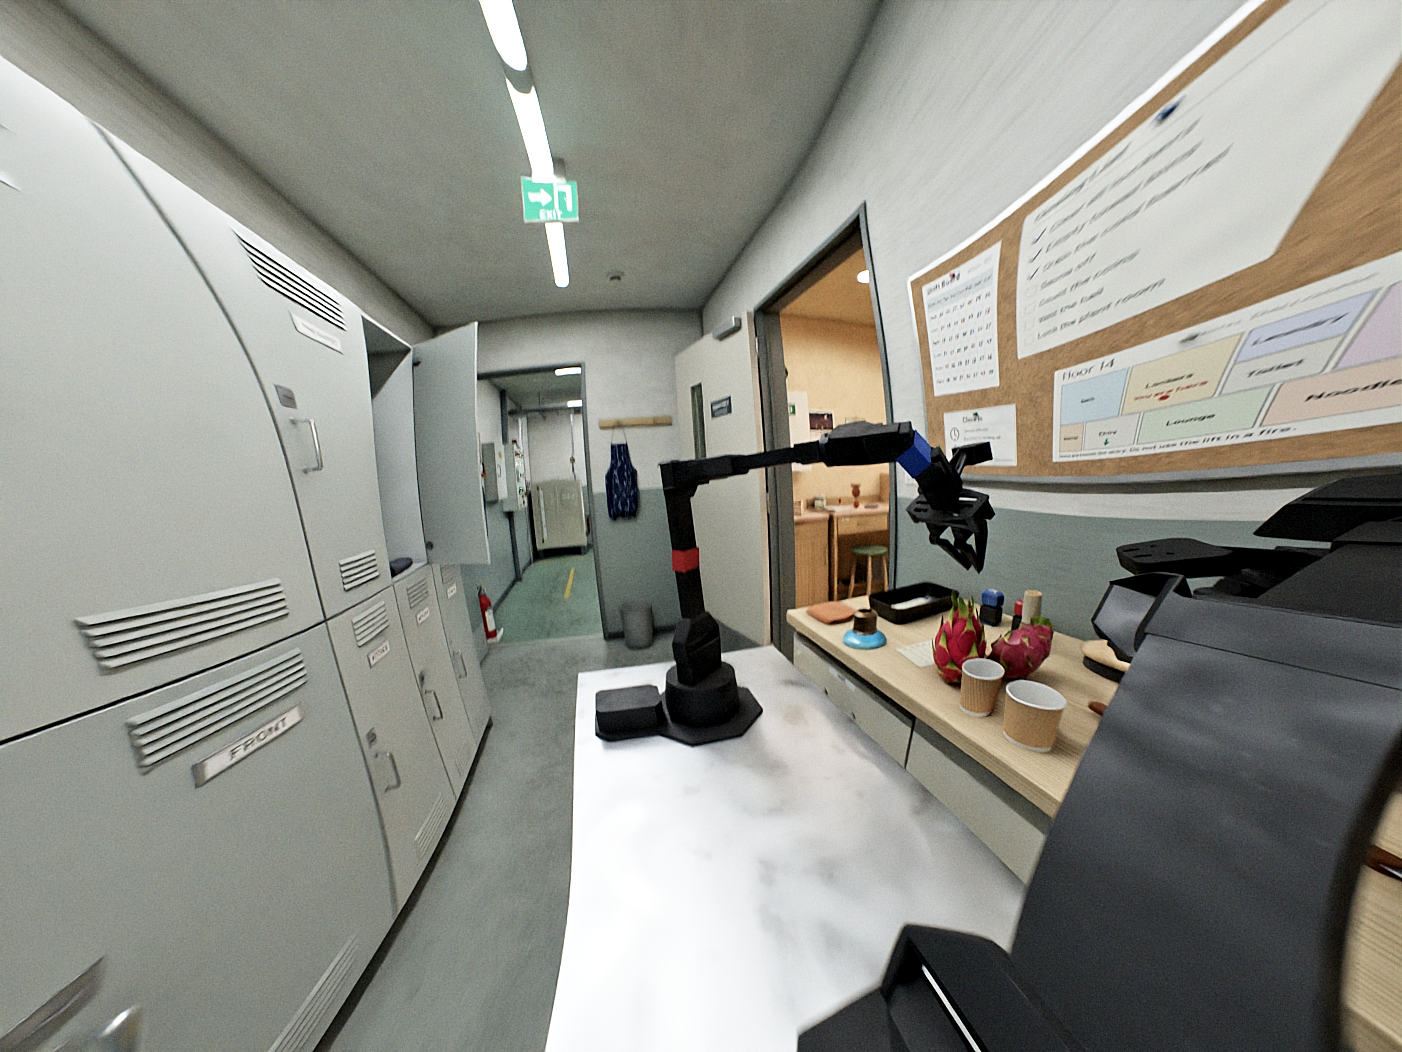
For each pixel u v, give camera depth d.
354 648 0.848
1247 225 0.473
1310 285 0.446
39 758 0.480
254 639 0.617
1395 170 0.434
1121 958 0.163
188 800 0.560
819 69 1.020
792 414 2.968
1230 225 0.480
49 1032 0.523
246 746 0.604
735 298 2.201
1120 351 0.532
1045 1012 0.165
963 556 0.515
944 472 0.437
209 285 0.657
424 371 1.288
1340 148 0.451
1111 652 0.498
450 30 0.951
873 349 3.281
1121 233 0.538
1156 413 0.506
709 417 2.443
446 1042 0.783
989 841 0.413
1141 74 0.564
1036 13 0.671
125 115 1.101
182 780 0.554
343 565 0.845
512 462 4.640
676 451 3.015
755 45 0.964
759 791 0.510
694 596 0.697
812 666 0.898
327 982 0.763
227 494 0.605
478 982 0.835
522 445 6.035
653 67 0.982
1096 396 0.556
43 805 0.485
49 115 0.597
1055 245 0.594
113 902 0.530
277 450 0.688
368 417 0.991
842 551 3.445
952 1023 0.182
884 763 0.526
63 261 0.549
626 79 1.001
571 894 0.353
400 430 1.330
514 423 5.674
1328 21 0.471
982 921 0.314
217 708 0.572
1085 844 0.178
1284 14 0.488
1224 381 0.471
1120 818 0.177
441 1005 0.822
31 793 0.480
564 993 0.286
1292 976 0.153
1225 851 0.165
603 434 2.875
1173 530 0.513
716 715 0.674
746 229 1.740
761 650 0.986
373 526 1.007
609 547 2.998
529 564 6.145
